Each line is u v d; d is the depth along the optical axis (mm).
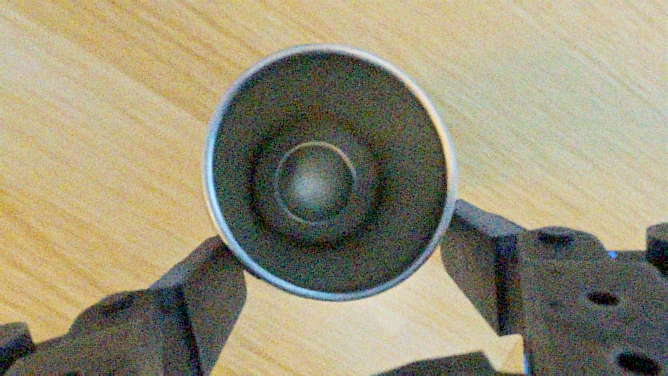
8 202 171
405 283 194
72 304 175
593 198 206
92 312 58
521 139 200
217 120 71
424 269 195
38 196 172
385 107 118
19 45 170
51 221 173
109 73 174
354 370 192
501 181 199
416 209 117
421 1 191
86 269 176
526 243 59
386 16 189
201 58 179
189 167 180
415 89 75
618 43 205
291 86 115
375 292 76
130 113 176
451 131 195
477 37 195
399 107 109
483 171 198
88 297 176
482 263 73
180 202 180
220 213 72
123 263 177
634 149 208
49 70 171
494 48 197
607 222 207
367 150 182
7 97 170
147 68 176
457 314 198
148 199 178
